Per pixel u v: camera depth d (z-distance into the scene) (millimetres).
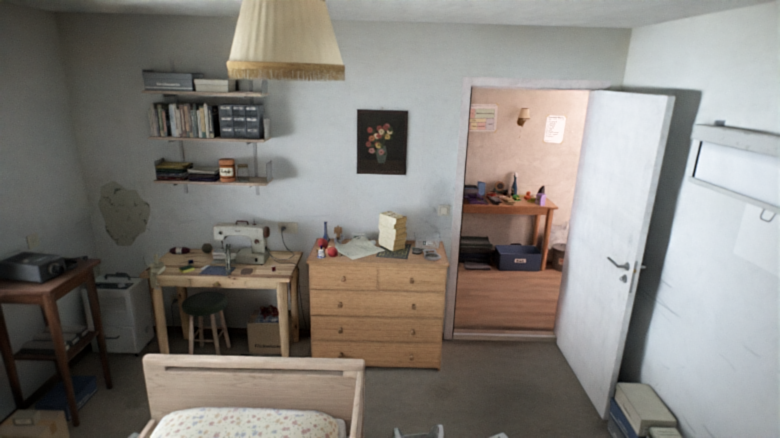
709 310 2327
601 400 3019
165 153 3411
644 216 2577
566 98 5180
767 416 1958
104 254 3654
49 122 3105
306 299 3769
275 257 3483
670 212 2670
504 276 5117
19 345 2900
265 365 2160
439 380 3349
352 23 3140
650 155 2525
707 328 2338
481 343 3826
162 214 3553
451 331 3847
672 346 2619
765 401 1971
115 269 3692
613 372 2884
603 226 3055
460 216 3545
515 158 5386
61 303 3265
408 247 3436
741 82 2153
